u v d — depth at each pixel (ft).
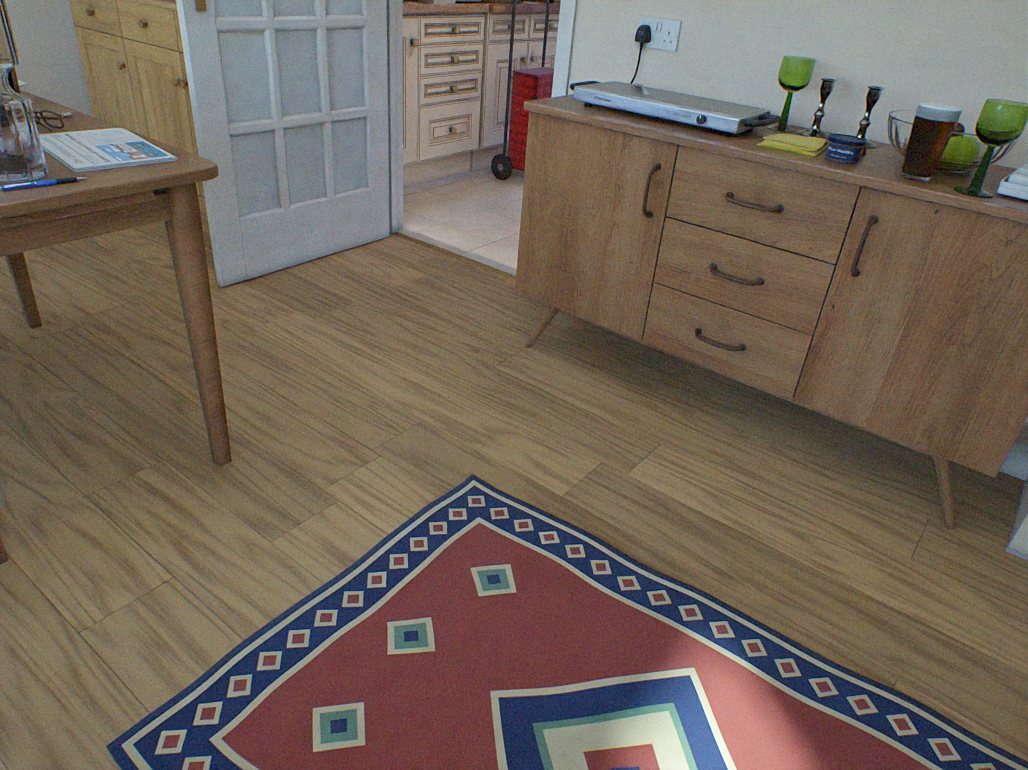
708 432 6.957
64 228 4.364
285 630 4.589
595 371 7.816
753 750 4.136
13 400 6.563
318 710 4.149
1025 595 5.389
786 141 5.835
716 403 7.429
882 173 5.310
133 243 9.921
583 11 7.665
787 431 7.075
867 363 5.726
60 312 8.066
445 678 4.392
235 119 8.266
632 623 4.861
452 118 13.004
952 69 5.891
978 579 5.498
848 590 5.298
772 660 4.670
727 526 5.806
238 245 8.846
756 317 6.165
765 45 6.690
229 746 3.919
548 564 5.269
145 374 7.099
